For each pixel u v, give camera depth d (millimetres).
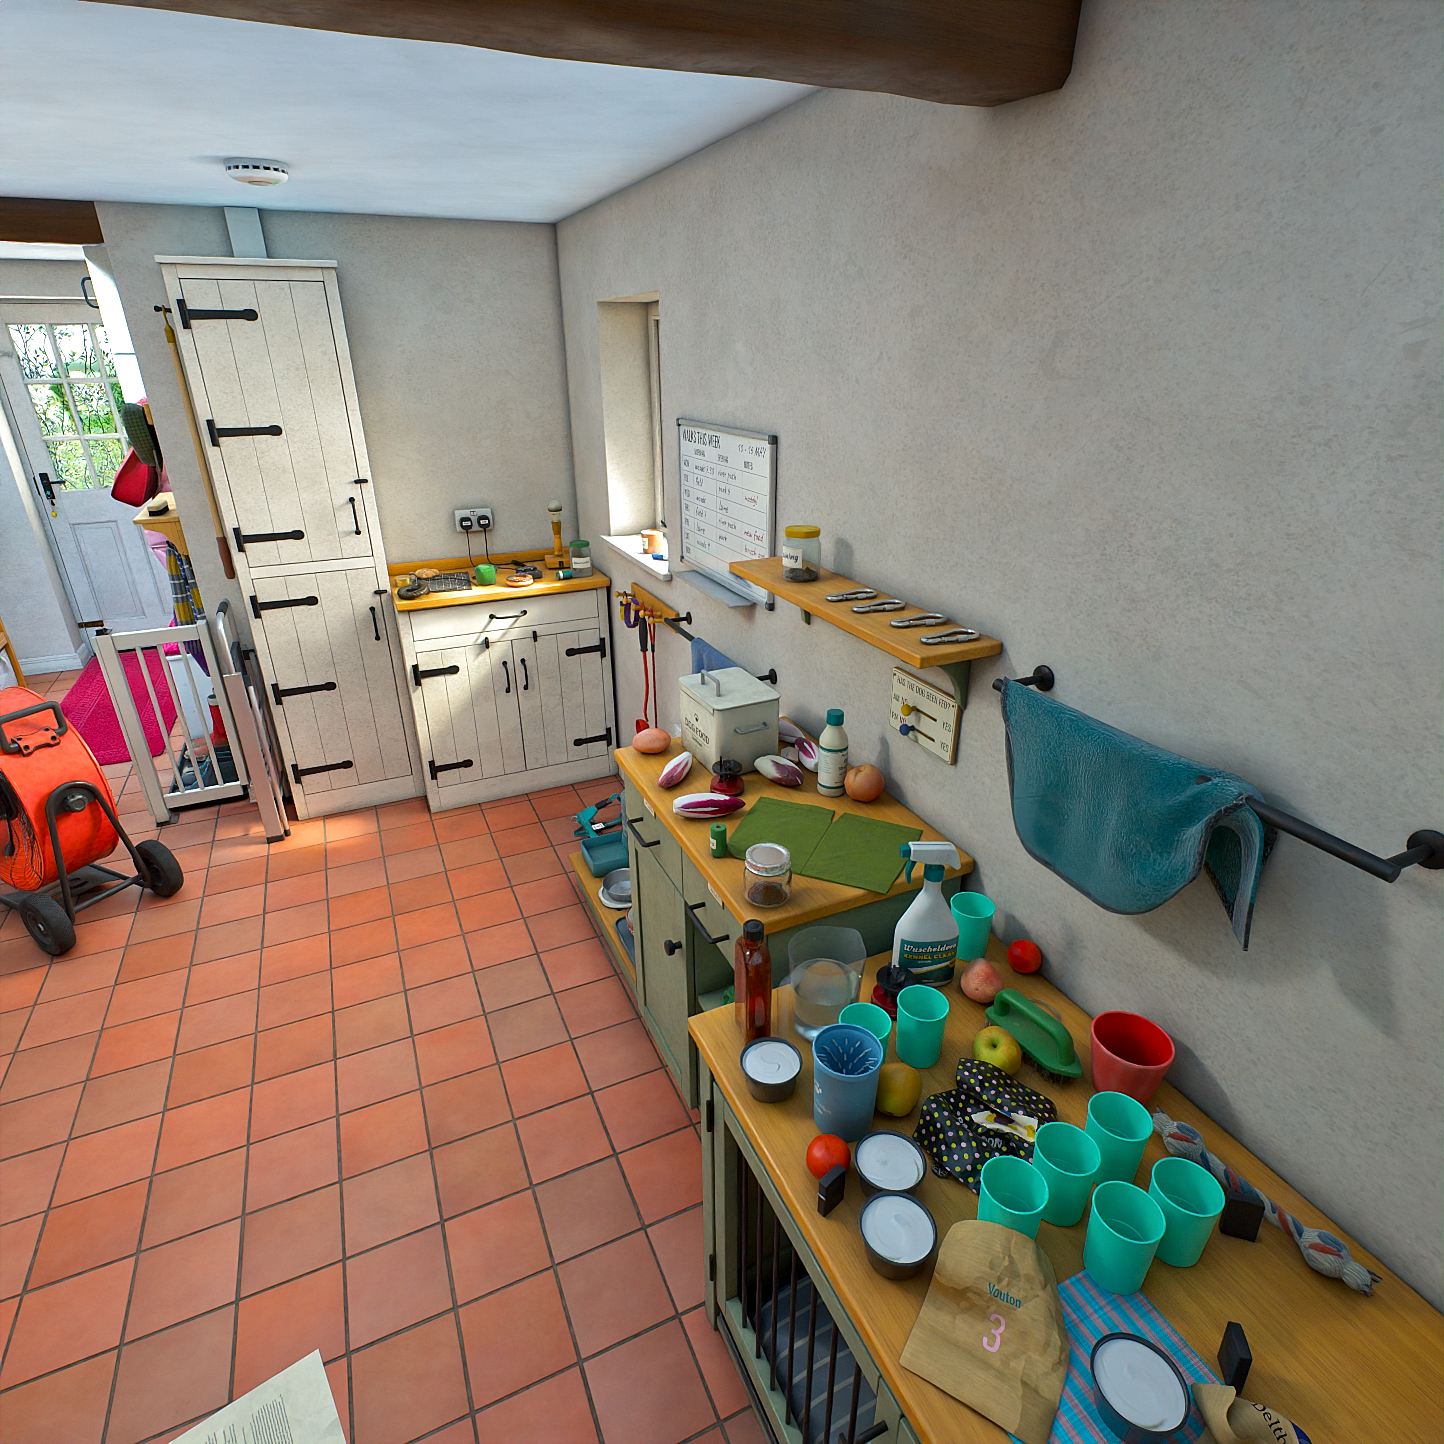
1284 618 963
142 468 3568
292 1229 1826
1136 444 1098
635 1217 1845
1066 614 1257
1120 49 1021
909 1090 1149
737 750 1834
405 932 2754
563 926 2777
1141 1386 830
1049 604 1284
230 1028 2369
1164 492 1073
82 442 4866
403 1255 1772
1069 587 1242
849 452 1699
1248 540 985
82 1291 1709
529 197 2666
